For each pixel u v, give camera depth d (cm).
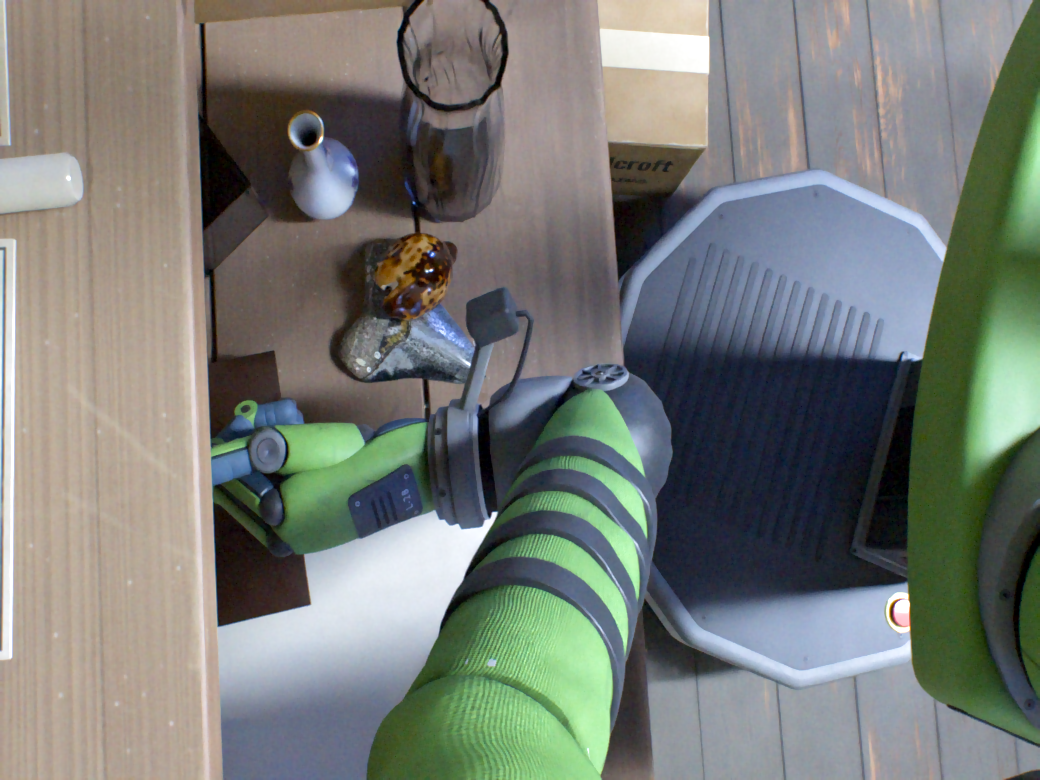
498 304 53.3
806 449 141.2
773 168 172.1
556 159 80.2
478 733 32.2
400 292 72.8
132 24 33.9
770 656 138.1
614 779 76.2
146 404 32.8
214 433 72.2
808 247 143.9
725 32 173.6
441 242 75.2
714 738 162.5
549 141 80.2
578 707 35.6
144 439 32.7
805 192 144.6
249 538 71.8
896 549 129.2
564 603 39.3
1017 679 58.3
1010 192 62.7
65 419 32.5
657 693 162.4
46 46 33.6
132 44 33.8
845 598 139.8
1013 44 70.1
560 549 42.0
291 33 79.2
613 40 146.5
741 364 141.4
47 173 31.7
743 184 144.4
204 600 32.6
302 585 71.8
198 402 33.2
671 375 140.5
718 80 172.7
